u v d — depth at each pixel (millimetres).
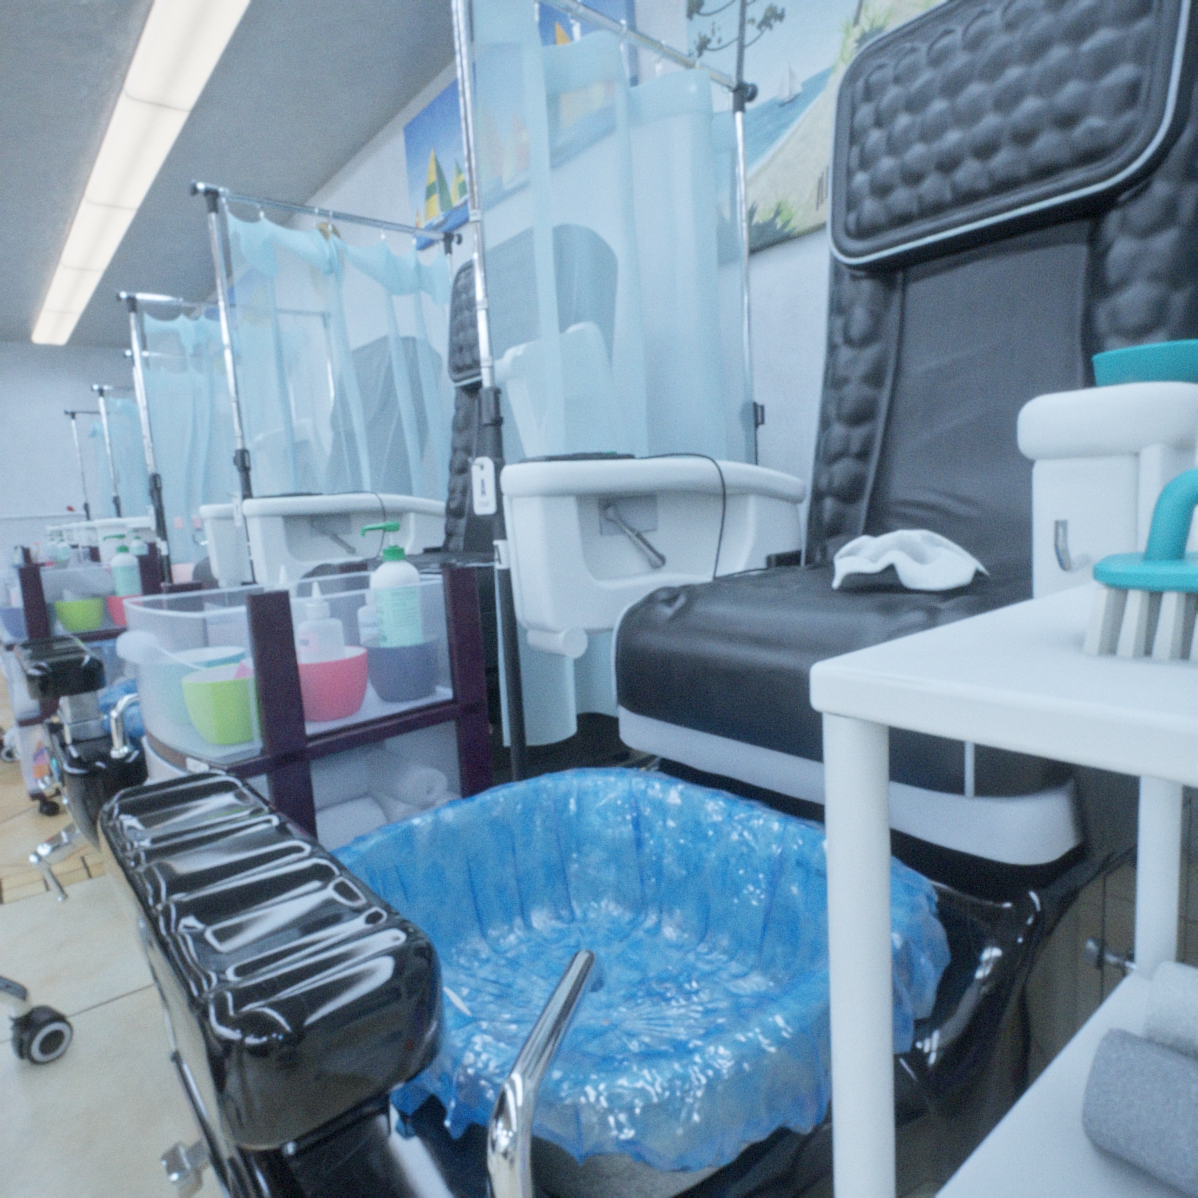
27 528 6950
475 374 2162
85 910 1525
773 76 1911
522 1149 404
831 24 1777
